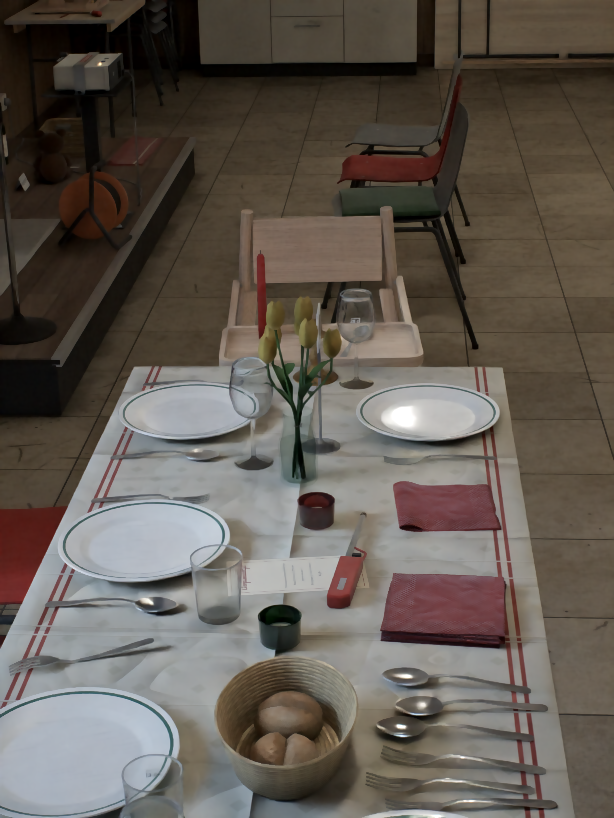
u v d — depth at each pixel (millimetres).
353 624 2089
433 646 2031
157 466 2594
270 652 2026
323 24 10012
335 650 2027
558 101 9238
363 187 5579
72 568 2257
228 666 1995
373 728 1857
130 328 5468
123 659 2017
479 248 6326
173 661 2010
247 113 9088
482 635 2026
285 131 8585
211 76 10268
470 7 10251
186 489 2506
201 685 1954
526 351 5162
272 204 7071
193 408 2813
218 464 2596
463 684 1944
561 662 3326
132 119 8990
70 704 1891
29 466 4358
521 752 1804
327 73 10209
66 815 1676
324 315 5559
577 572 3705
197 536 2328
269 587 2190
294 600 2155
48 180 6701
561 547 3829
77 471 4319
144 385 2946
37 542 2955
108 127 8787
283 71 10223
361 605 2137
